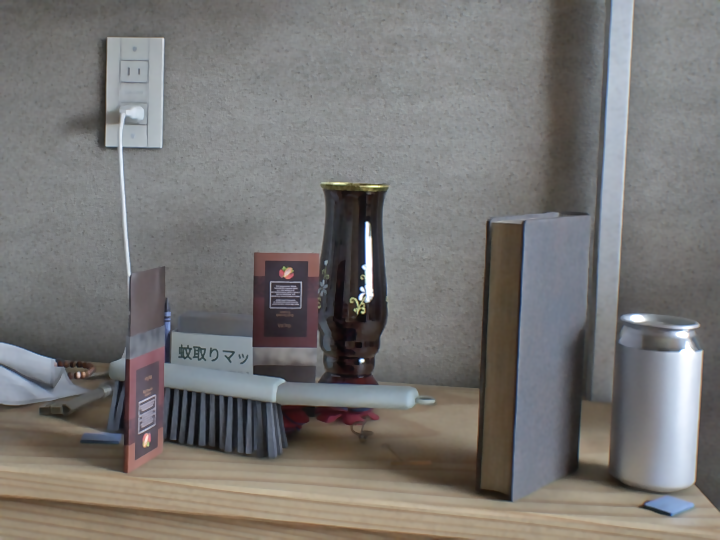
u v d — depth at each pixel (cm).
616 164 110.3
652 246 114.4
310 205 121.2
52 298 128.0
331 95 119.8
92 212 126.2
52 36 125.6
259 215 122.4
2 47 126.9
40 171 127.1
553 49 114.9
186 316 111.3
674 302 114.4
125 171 125.1
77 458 87.1
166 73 123.3
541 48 115.1
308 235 121.5
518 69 115.7
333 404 85.9
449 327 119.1
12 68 126.9
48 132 126.6
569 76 114.8
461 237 118.2
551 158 115.7
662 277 114.4
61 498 83.7
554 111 115.3
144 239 125.2
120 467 85.1
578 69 114.5
